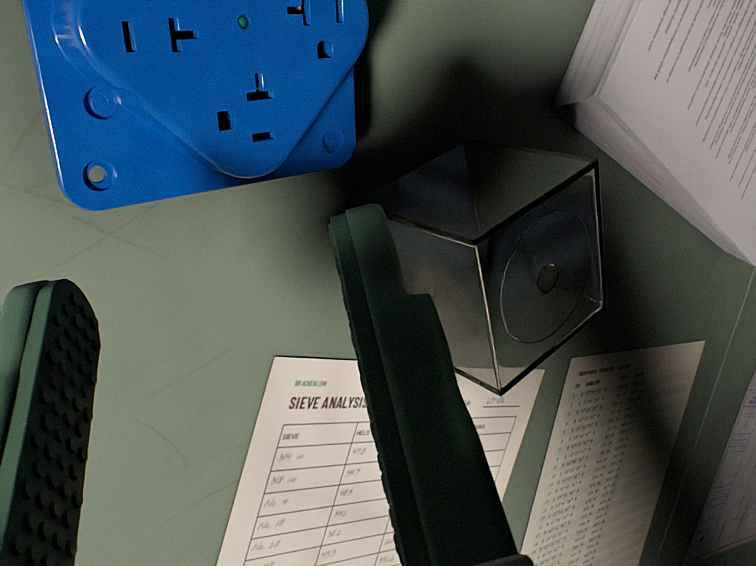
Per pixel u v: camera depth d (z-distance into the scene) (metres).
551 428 0.459
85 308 0.132
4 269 0.211
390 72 0.287
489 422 0.406
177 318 0.254
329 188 0.283
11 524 0.092
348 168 0.287
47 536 0.099
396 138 0.299
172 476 0.272
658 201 0.467
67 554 0.104
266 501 0.308
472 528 0.081
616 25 0.344
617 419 0.518
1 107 0.198
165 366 0.257
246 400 0.286
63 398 0.115
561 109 0.360
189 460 0.275
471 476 0.086
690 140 0.407
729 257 0.573
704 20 0.379
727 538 0.796
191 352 0.262
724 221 0.472
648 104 0.366
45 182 0.212
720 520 0.758
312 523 0.331
